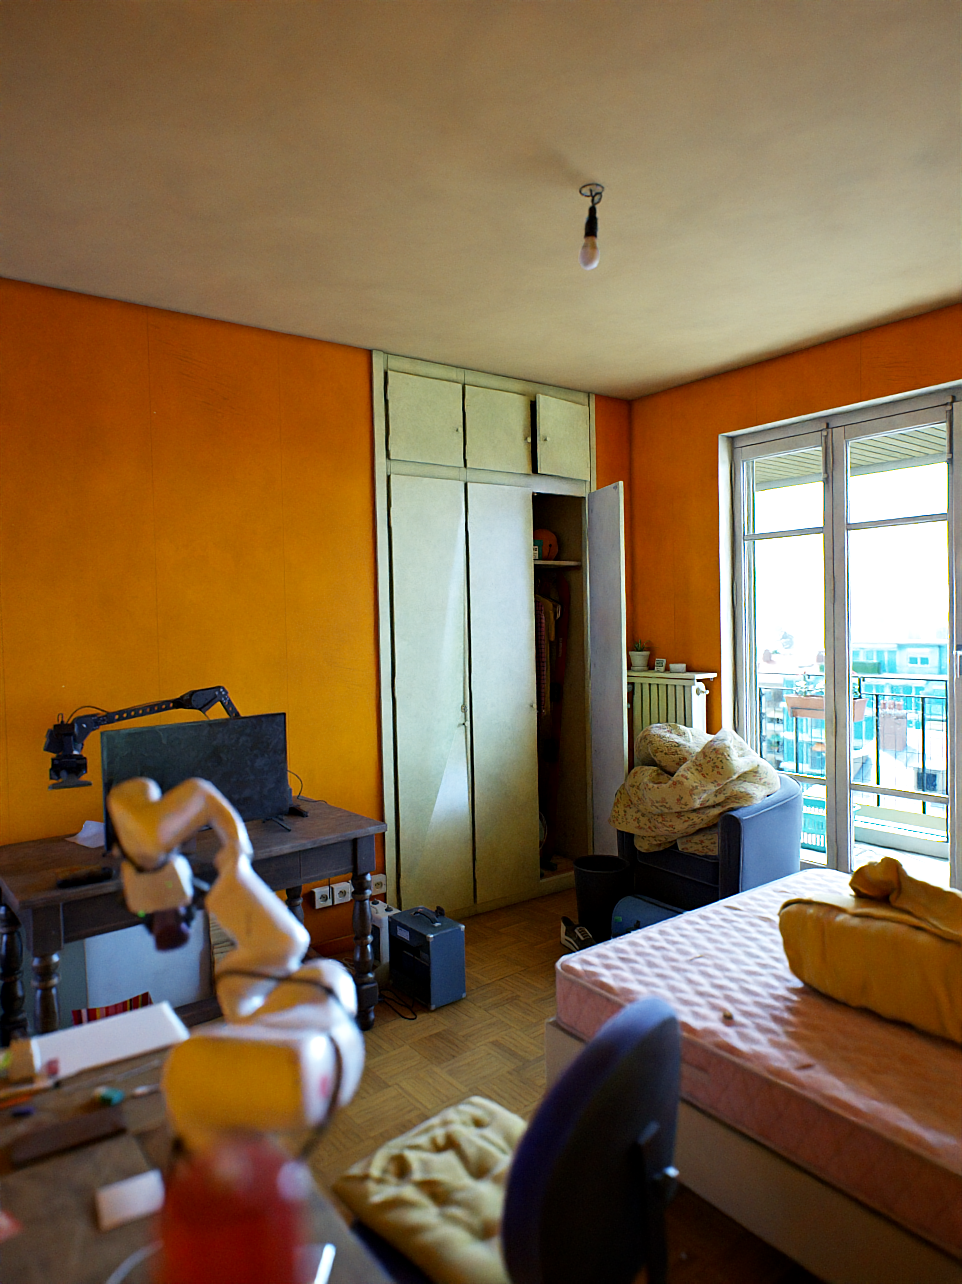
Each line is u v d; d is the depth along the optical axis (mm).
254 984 1211
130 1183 1105
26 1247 999
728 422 4172
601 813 4407
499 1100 2502
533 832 4267
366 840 2923
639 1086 1200
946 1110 1560
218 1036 868
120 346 3094
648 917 3432
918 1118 1540
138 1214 1047
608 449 4592
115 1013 2589
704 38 1755
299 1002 1105
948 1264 1419
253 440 3398
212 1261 345
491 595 4094
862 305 3305
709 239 2695
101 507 3060
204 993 3201
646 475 4607
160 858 1330
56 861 2555
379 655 3745
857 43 1781
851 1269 1563
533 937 3777
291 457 3496
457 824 3986
